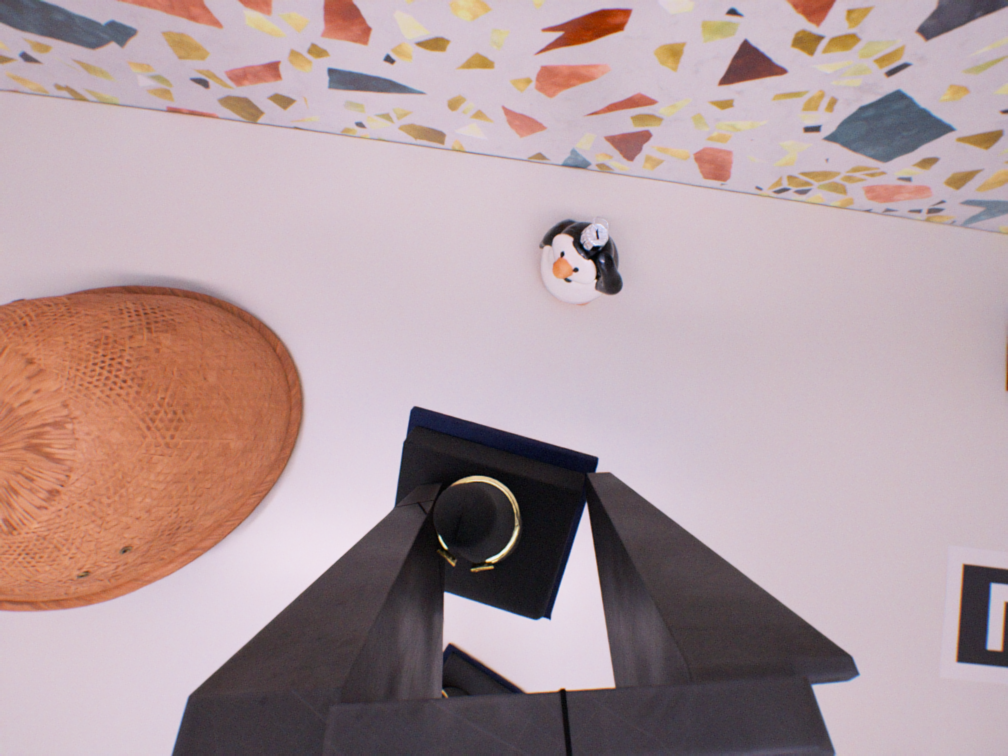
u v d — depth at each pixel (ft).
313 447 1.307
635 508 0.417
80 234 1.315
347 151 1.372
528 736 0.196
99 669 1.237
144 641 1.248
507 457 0.551
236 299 1.325
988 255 1.455
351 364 1.329
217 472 1.075
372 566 0.346
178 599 1.260
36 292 1.297
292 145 1.365
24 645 1.231
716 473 1.361
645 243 1.399
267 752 0.211
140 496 0.949
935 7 0.806
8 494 0.863
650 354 1.375
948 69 0.922
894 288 1.430
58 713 1.223
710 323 1.392
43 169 1.323
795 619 0.249
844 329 1.412
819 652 0.223
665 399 1.368
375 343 1.336
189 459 1.006
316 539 1.290
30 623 1.236
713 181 1.391
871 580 1.362
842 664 0.217
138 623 1.250
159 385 0.966
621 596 0.374
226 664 0.248
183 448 0.991
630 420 1.359
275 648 0.259
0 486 0.865
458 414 1.334
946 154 1.157
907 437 1.399
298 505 1.294
